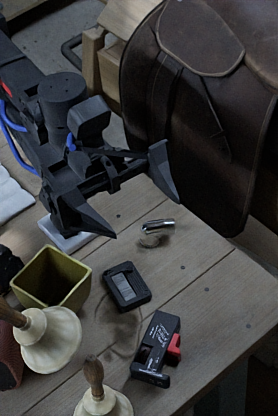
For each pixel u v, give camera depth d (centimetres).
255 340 110.1
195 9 135.7
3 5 281.9
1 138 142.2
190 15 135.7
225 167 134.4
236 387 128.9
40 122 102.0
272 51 125.6
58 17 303.5
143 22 141.4
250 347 109.6
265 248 199.2
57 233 123.8
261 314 112.9
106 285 117.9
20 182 134.4
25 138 117.2
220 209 142.4
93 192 94.8
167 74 136.2
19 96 105.8
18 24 302.4
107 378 107.8
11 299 118.0
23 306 117.0
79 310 115.7
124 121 154.3
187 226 124.9
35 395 106.9
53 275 116.8
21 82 108.0
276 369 176.1
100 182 94.9
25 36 296.8
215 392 126.1
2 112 113.0
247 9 131.8
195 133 136.3
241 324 112.0
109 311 115.1
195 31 134.3
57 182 113.0
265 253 198.2
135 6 154.3
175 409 104.0
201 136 135.3
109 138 255.6
